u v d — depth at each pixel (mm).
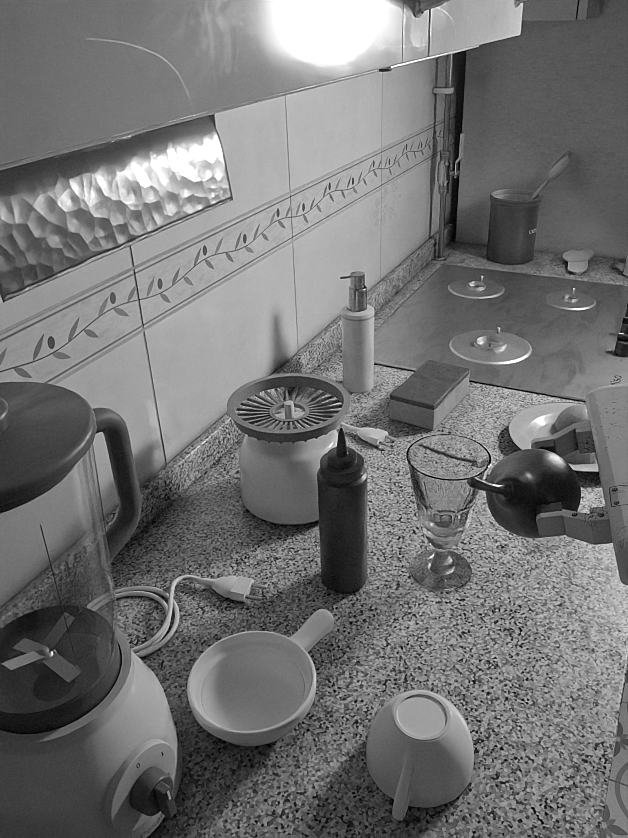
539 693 715
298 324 1295
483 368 1320
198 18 375
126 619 822
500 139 1840
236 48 410
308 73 489
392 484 1030
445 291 1664
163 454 1000
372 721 694
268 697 714
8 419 457
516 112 1793
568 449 571
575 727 680
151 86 354
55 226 506
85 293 803
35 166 497
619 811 1513
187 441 1046
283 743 677
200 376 1043
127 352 887
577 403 1173
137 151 577
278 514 937
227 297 1066
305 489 919
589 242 1861
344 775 647
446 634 786
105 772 544
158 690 617
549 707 700
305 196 1223
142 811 555
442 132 1810
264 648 729
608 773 638
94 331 827
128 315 875
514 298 1612
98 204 540
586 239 1860
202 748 675
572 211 1844
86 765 536
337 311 1439
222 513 986
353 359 1237
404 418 1168
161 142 602
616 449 514
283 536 939
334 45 515
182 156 622
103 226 547
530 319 1507
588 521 474
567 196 1832
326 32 500
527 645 768
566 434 565
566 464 526
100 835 556
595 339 1411
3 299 474
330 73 518
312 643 736
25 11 280
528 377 1283
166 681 744
